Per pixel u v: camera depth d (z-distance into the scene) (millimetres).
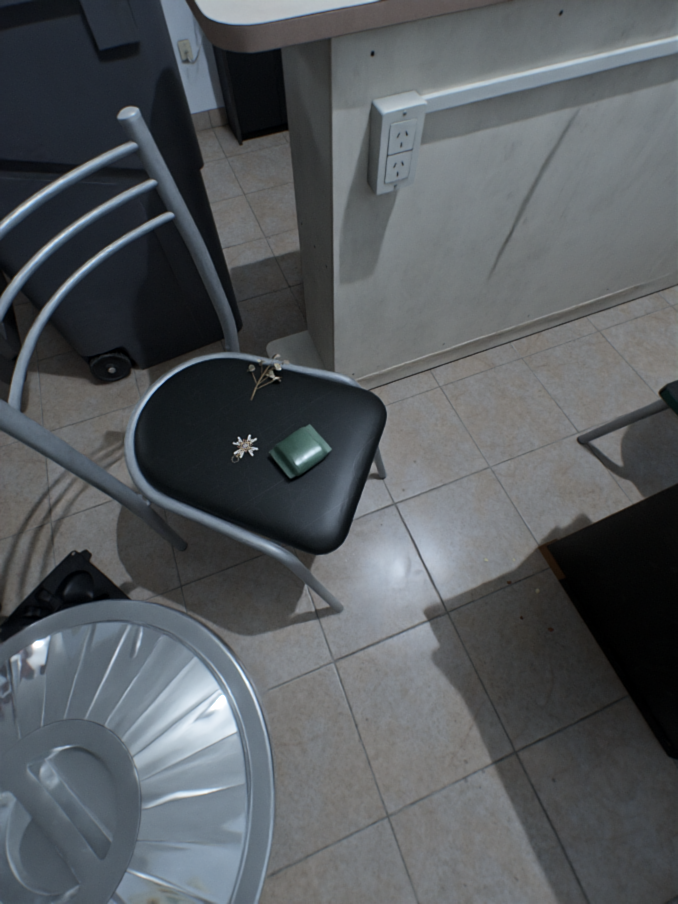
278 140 1942
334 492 661
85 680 494
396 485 1154
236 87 1738
